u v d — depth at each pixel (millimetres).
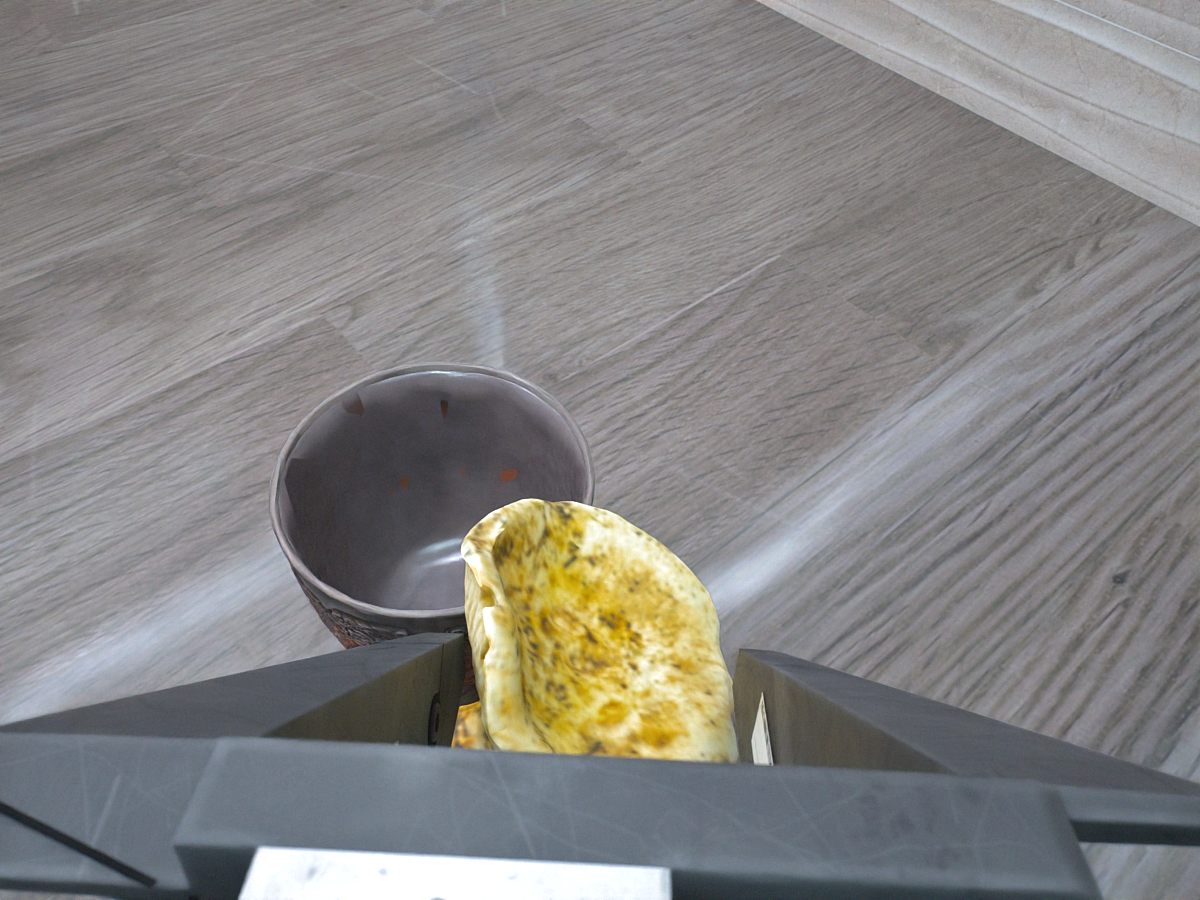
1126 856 228
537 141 421
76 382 313
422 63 461
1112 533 292
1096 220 400
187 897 52
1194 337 354
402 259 363
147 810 55
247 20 480
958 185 413
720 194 401
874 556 282
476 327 339
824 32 498
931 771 65
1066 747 75
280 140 411
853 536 286
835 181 411
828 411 320
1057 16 403
